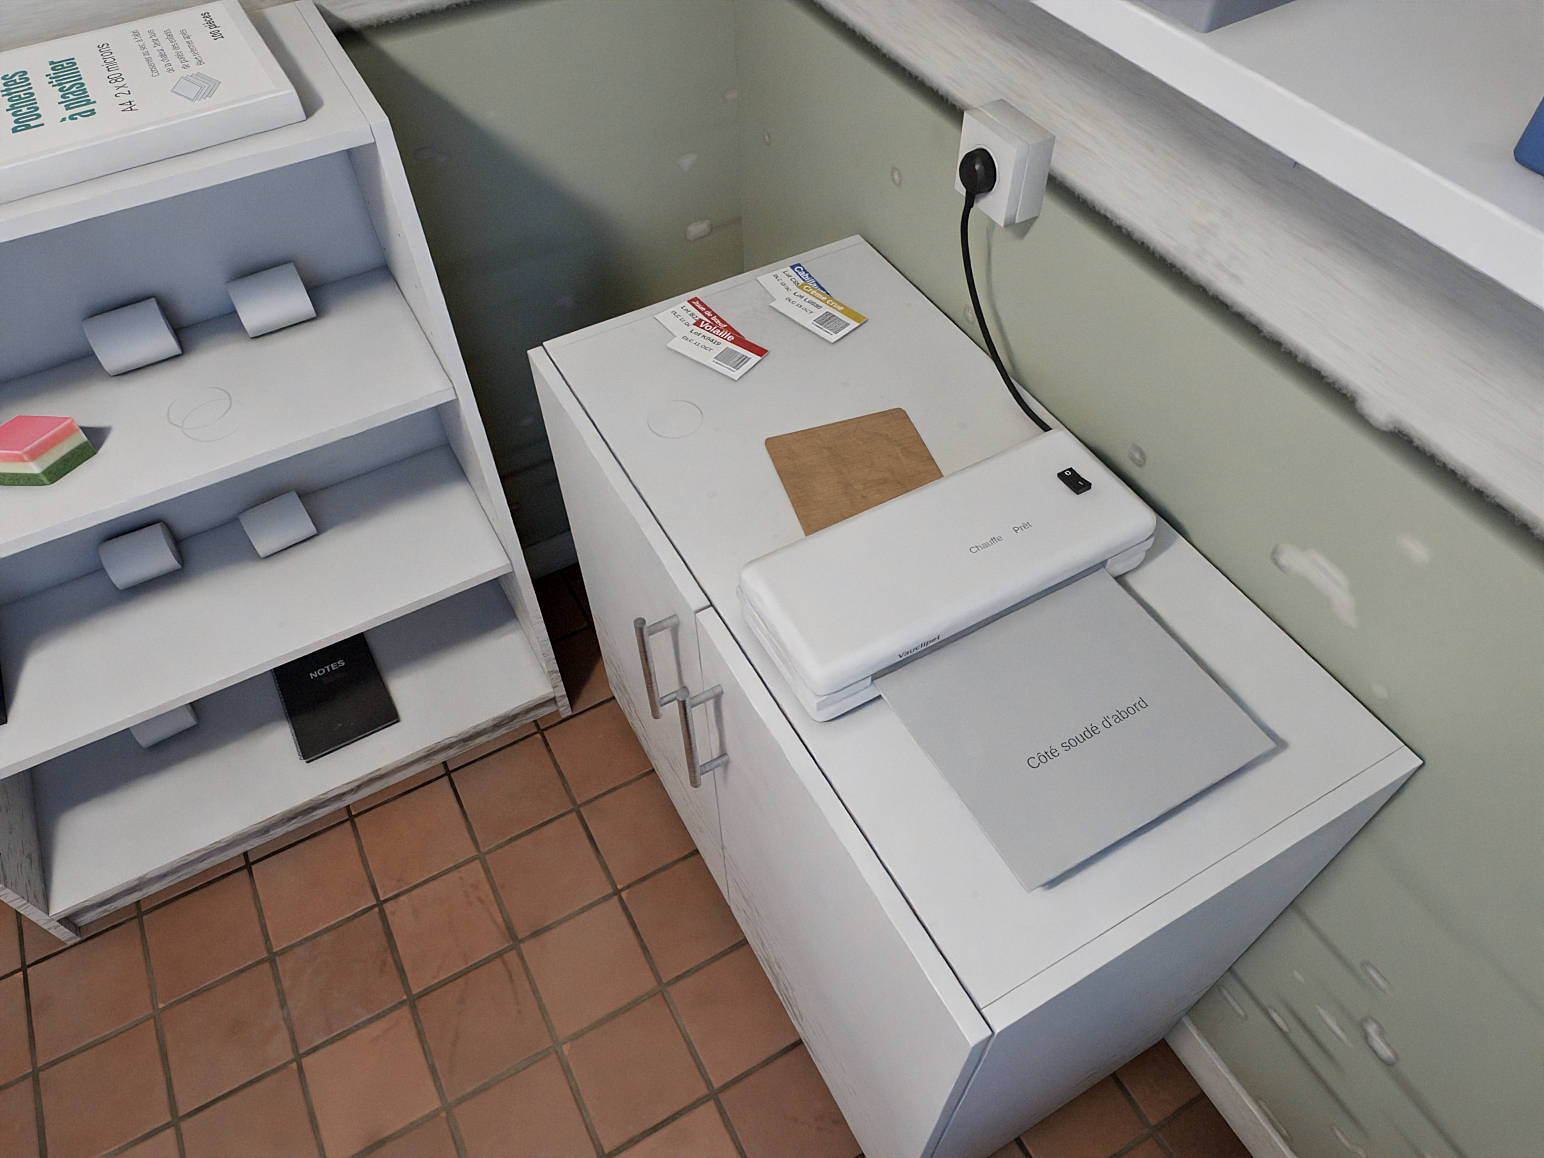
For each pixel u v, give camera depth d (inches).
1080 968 29.40
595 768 68.01
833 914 36.66
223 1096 56.09
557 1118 55.15
